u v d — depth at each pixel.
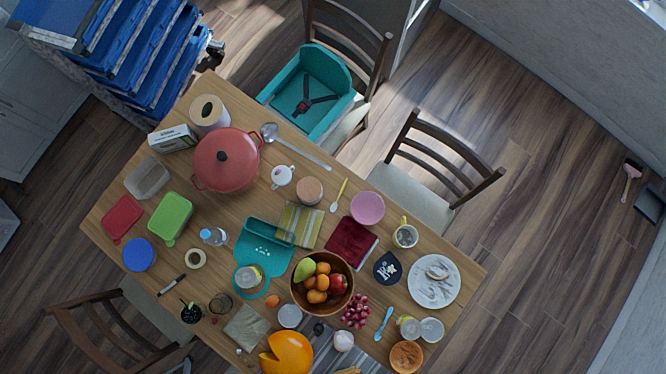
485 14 2.224
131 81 1.589
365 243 1.391
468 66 2.353
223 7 2.435
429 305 1.352
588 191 2.204
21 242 2.146
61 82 1.989
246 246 1.401
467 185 1.478
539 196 2.199
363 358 1.327
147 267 1.321
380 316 1.358
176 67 2.034
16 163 2.022
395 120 2.284
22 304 2.075
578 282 2.103
